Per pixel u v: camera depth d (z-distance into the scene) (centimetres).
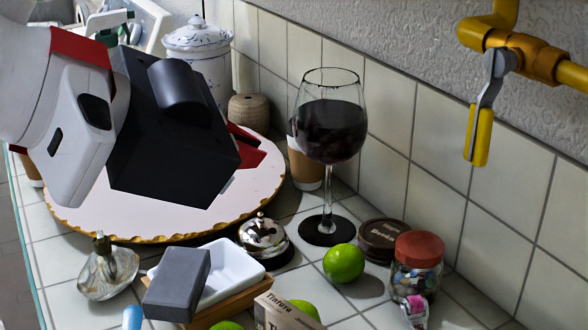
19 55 35.2
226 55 108.0
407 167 76.5
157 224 76.0
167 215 77.9
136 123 39.8
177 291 58.8
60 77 36.7
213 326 57.6
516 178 59.2
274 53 103.0
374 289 69.8
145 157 40.1
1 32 34.6
